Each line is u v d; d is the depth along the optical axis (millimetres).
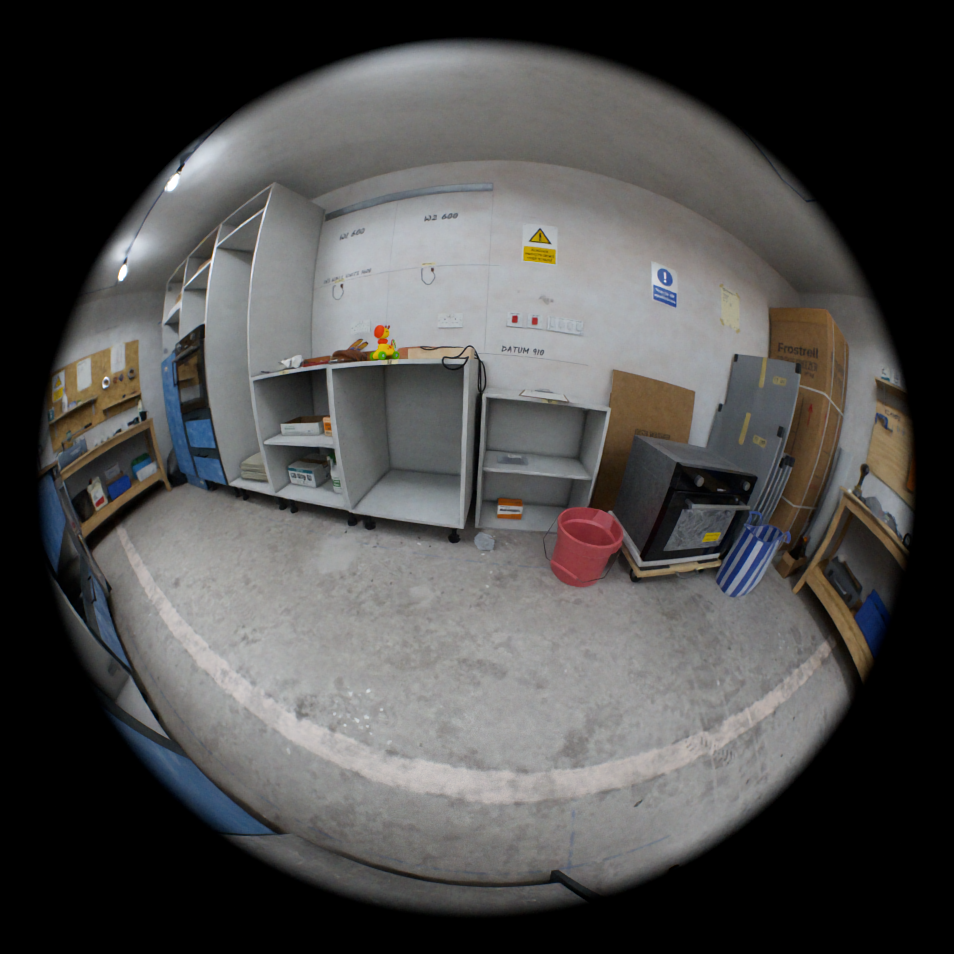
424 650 726
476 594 975
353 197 861
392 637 757
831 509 507
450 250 1066
